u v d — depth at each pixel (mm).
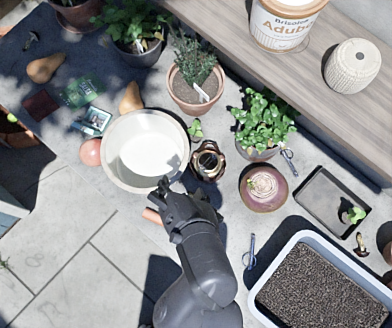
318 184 1155
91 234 1972
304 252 1056
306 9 602
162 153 1171
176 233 696
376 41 729
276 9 600
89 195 2017
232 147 1185
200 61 1125
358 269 987
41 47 1262
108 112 1212
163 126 1113
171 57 1253
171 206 755
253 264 1108
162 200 779
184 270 637
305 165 1171
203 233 686
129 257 1946
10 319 1885
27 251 1955
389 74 714
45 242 1964
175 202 762
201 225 704
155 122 1104
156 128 1146
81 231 1976
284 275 1037
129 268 1934
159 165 1163
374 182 1165
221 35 733
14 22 2242
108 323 1878
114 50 1259
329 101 703
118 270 1938
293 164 1172
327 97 705
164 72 1241
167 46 1261
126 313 1888
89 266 1938
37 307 1896
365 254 1080
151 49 1164
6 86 1233
